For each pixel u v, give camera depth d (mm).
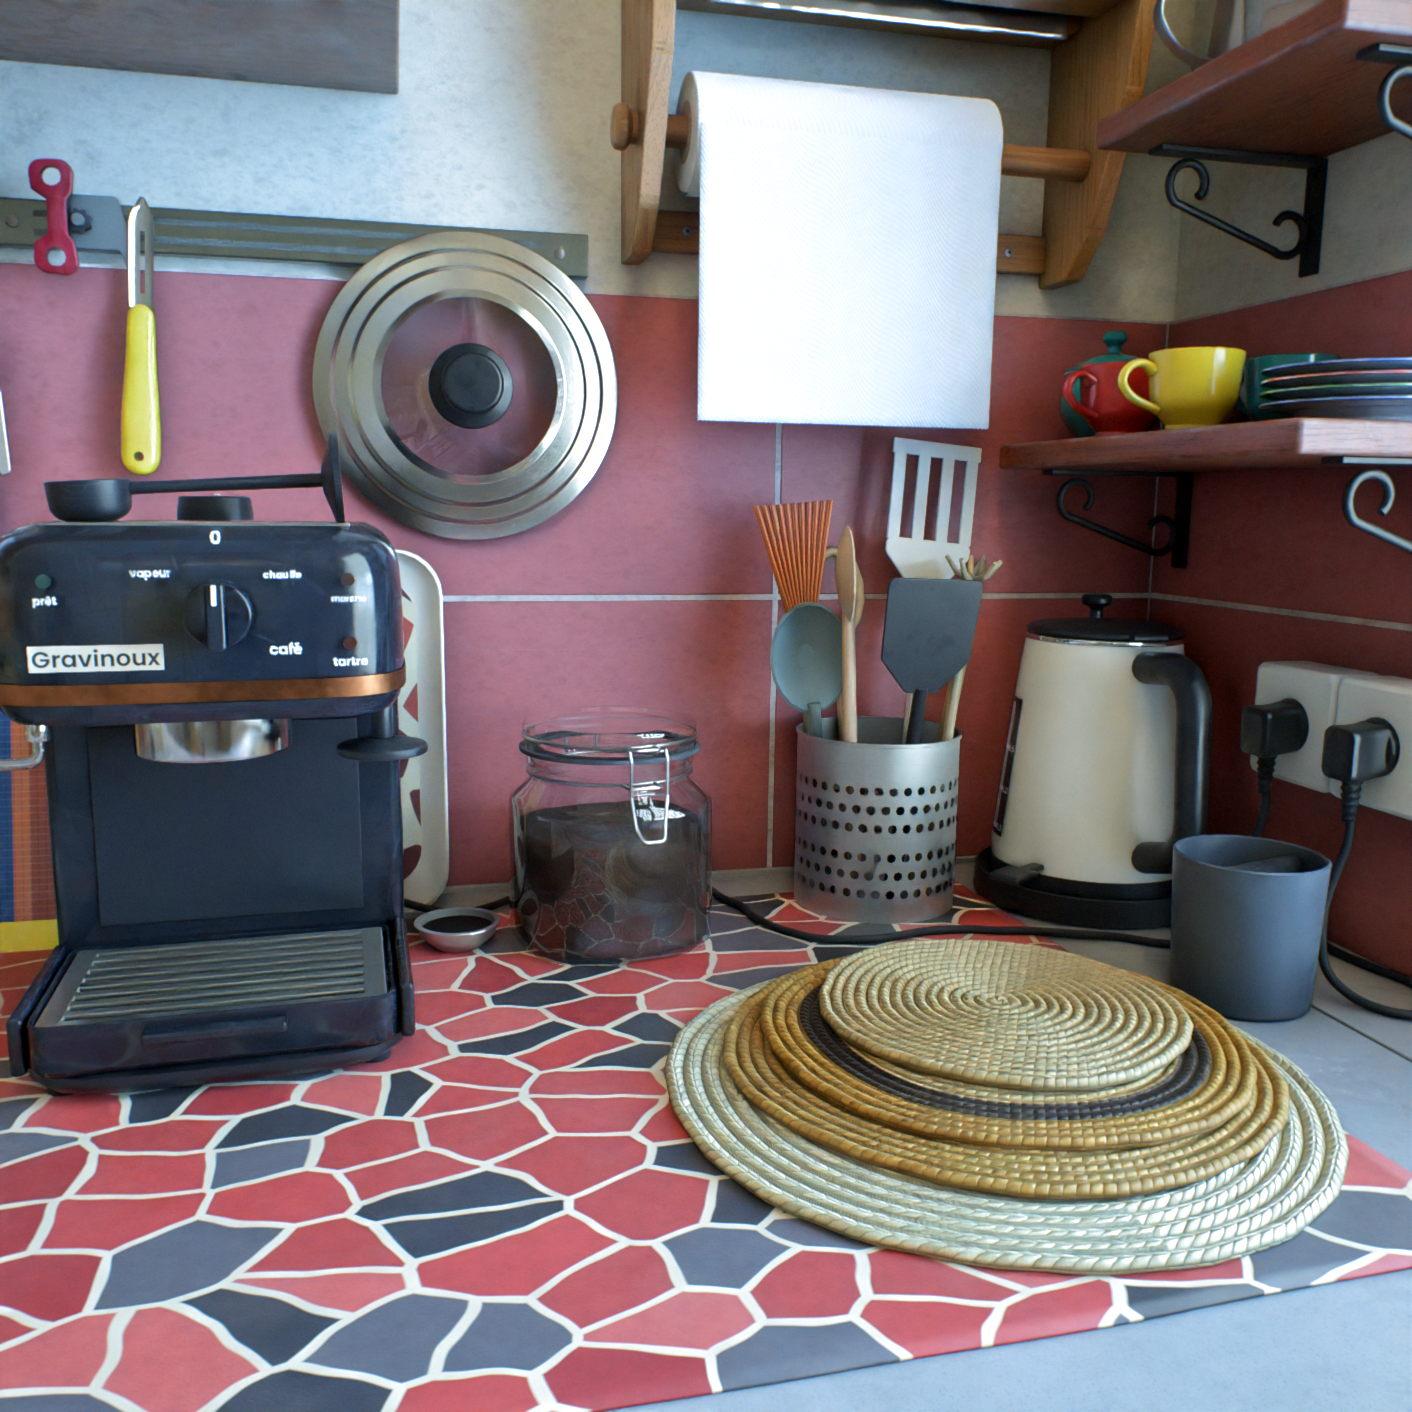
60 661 603
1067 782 945
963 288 929
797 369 908
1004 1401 439
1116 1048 667
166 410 900
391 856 784
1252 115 809
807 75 980
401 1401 433
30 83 857
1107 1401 440
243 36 799
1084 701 938
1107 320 1063
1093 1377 452
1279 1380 452
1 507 885
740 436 1002
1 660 607
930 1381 449
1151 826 938
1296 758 879
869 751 916
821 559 974
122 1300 485
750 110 873
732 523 1012
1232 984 767
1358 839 878
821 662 955
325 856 771
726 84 875
